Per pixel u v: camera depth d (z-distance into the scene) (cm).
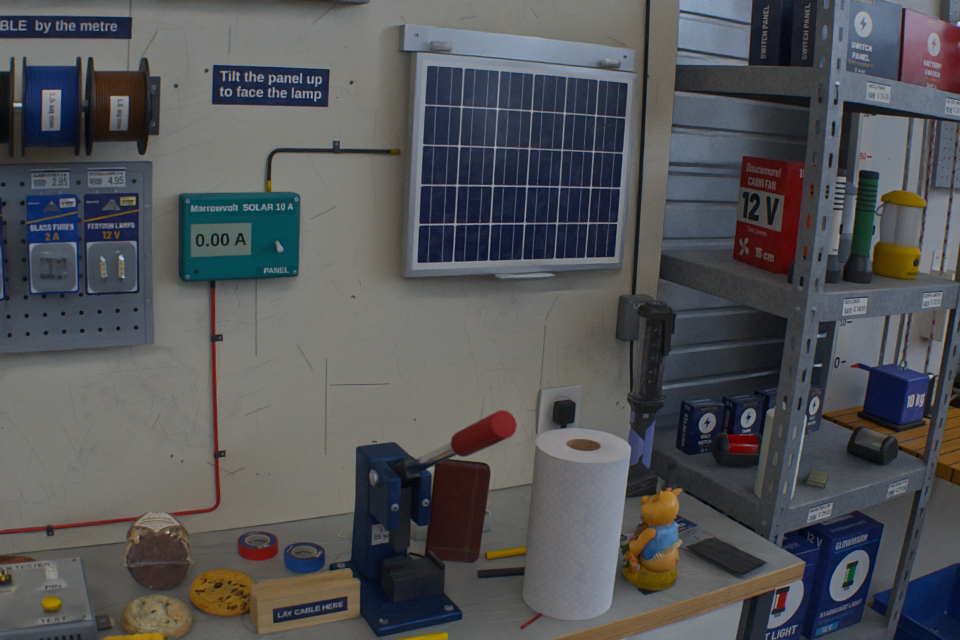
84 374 118.7
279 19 120.8
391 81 130.8
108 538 125.1
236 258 122.4
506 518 145.5
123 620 103.7
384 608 113.4
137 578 113.1
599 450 114.6
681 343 211.0
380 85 130.1
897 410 198.3
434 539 128.7
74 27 107.8
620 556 134.0
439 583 117.8
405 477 110.4
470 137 133.9
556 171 142.3
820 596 169.7
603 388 162.5
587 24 144.2
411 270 134.3
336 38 125.3
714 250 179.5
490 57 135.3
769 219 157.3
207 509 131.3
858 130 194.9
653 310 148.7
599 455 112.9
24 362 114.3
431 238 134.6
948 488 250.5
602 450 114.6
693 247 206.2
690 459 169.5
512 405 153.8
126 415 122.8
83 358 118.2
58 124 98.3
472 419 150.6
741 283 151.3
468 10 133.9
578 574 113.8
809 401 183.3
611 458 112.0
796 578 133.1
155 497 127.4
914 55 146.8
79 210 111.0
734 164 206.9
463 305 145.0
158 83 114.7
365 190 132.8
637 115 152.9
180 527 116.4
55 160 110.7
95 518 123.5
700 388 217.4
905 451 187.6
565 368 157.4
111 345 116.9
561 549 113.4
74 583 103.1
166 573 114.3
